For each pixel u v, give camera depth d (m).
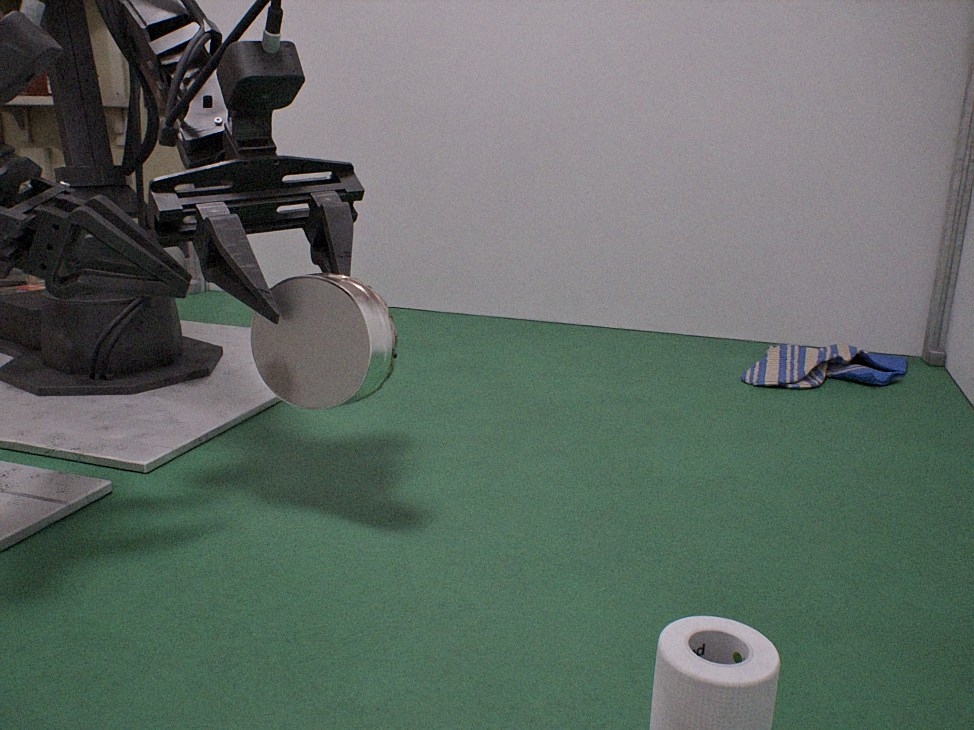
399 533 0.561
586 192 1.124
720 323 1.110
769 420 0.800
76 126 0.833
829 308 1.063
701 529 0.577
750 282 1.085
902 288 1.031
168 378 0.828
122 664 0.420
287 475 0.649
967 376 0.892
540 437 0.742
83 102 0.838
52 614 0.461
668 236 1.104
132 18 0.656
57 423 0.721
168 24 0.653
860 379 0.917
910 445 0.744
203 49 0.667
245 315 1.181
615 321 1.154
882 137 0.998
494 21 1.107
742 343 1.091
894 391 0.901
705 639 0.329
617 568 0.523
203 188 0.591
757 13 1.007
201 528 0.562
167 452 0.666
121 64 1.873
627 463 0.689
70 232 0.484
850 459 0.709
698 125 1.059
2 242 0.527
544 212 1.148
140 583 0.494
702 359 1.009
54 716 0.382
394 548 0.541
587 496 0.625
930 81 0.968
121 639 0.440
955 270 0.990
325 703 0.395
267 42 0.539
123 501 0.599
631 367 0.968
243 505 0.597
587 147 1.109
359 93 1.191
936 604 0.491
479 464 0.679
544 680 0.415
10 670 0.413
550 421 0.783
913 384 0.928
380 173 1.210
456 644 0.443
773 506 0.616
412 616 0.467
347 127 1.209
